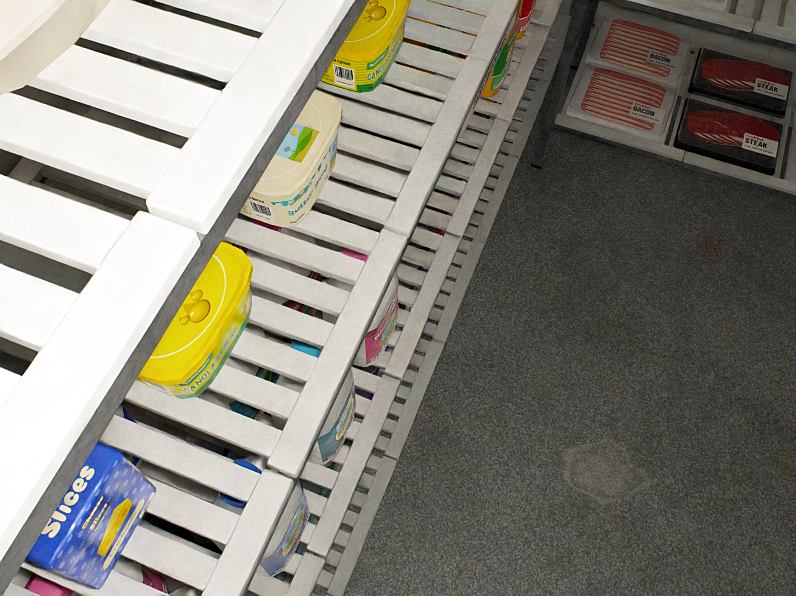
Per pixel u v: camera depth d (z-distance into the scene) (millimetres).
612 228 2056
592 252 2016
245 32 963
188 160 347
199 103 365
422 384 1607
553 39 2144
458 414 1782
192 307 679
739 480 1713
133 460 1046
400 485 1696
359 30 862
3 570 276
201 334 666
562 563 1617
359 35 858
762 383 1833
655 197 2111
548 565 1615
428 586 1590
